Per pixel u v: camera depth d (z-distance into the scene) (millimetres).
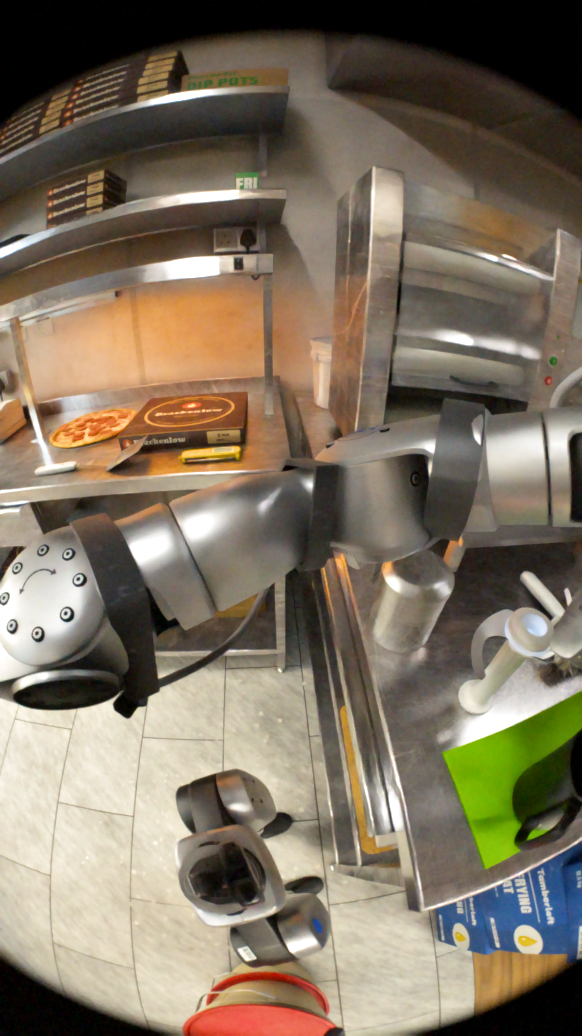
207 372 1179
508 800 244
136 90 271
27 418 1135
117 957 409
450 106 436
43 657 118
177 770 994
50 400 1111
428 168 697
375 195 401
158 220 690
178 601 156
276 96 377
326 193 788
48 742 994
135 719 1127
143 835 799
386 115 548
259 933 240
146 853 752
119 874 674
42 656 118
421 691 358
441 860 212
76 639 124
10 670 119
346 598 506
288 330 1106
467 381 592
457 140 587
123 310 988
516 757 279
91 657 131
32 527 788
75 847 711
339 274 690
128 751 1026
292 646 1415
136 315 1008
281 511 179
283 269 965
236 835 319
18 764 893
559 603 449
